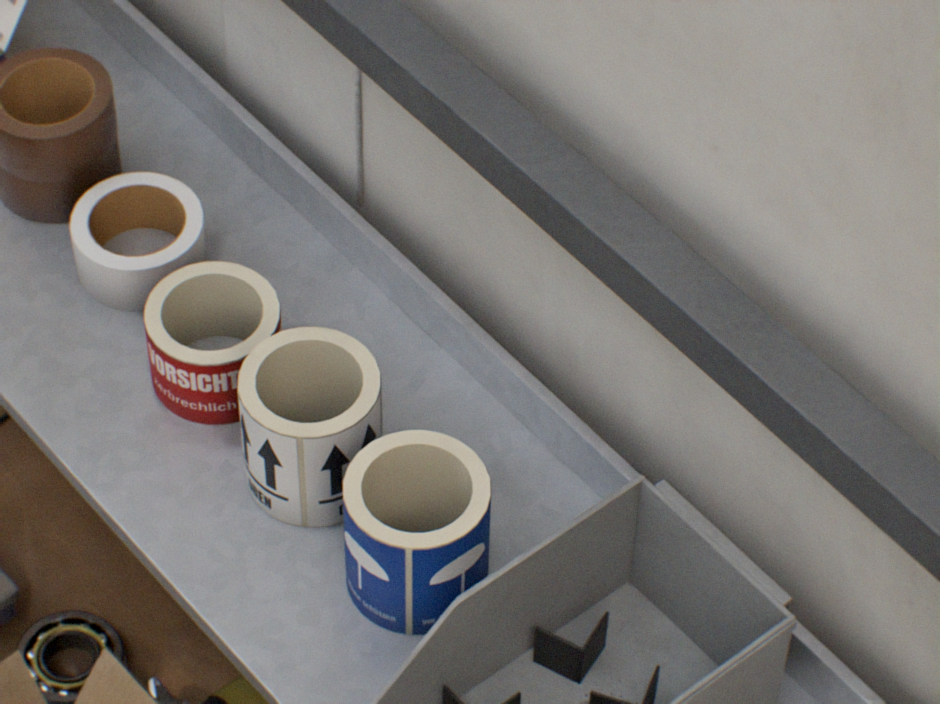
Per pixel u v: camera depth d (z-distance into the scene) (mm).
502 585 1640
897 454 1463
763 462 1672
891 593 1624
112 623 2517
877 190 1409
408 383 1888
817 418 1479
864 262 1457
